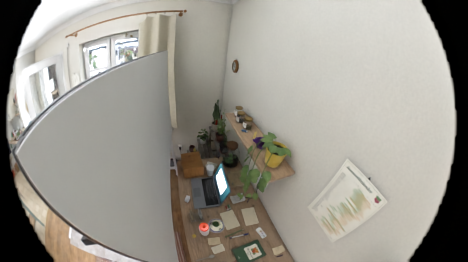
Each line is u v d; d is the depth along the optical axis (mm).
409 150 165
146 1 1045
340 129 467
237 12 1306
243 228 887
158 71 835
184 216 914
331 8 371
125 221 209
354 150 399
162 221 523
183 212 943
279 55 799
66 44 724
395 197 180
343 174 429
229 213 997
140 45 1172
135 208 290
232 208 1043
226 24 1547
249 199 1137
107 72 223
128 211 243
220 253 688
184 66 1676
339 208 414
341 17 346
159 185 655
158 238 381
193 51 1613
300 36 603
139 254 191
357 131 388
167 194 822
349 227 331
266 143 703
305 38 575
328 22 418
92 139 165
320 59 521
